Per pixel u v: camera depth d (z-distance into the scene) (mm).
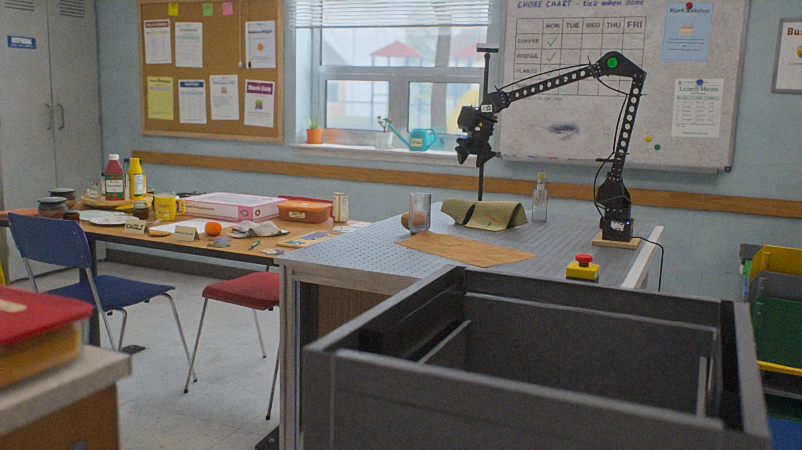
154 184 4959
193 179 4812
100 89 5032
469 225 2470
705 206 3510
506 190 3913
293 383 1998
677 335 1384
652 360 1410
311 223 2920
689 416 850
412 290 1363
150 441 2595
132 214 3002
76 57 4816
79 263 2604
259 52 4431
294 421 2038
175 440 2608
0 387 876
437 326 1422
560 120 3741
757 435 808
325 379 1028
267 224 2637
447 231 2382
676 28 3448
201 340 3654
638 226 2590
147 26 4758
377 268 1846
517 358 1523
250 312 4139
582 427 884
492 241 2239
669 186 3580
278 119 4439
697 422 835
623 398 1445
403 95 4300
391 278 1800
